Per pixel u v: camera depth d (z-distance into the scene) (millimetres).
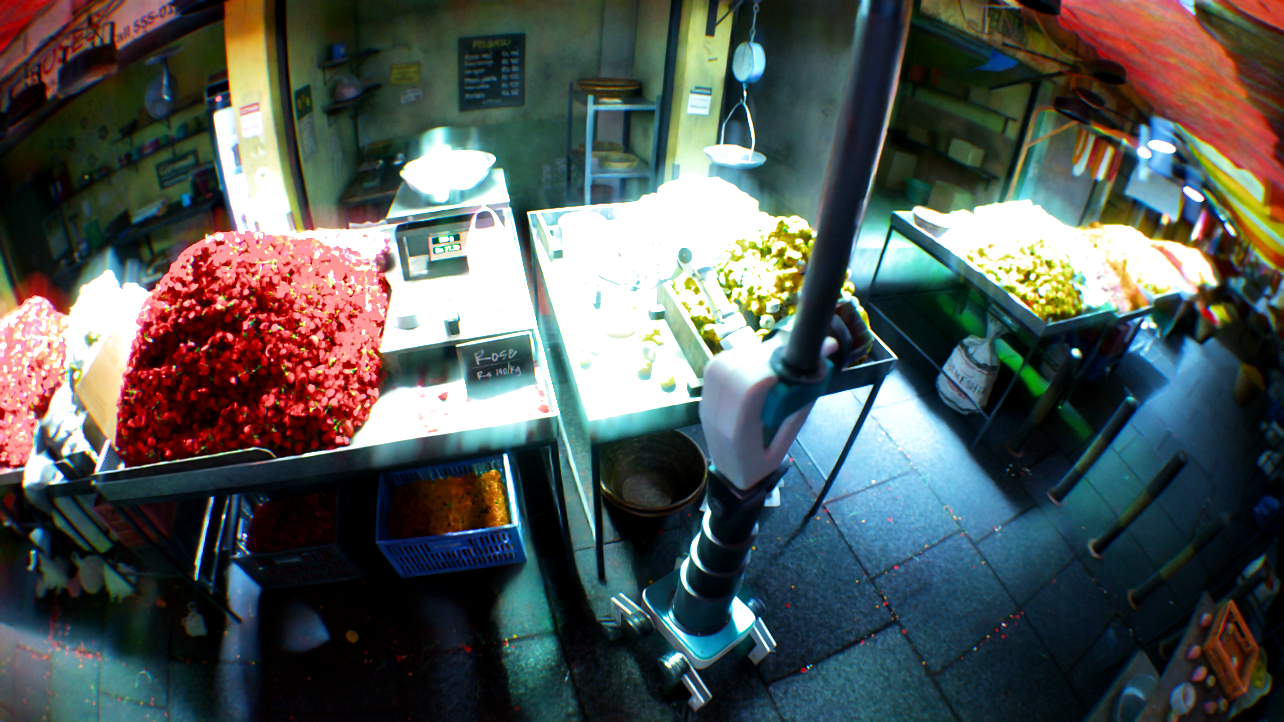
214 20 1093
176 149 2560
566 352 1410
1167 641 1305
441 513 1627
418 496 1650
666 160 2591
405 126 3286
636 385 1390
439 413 1195
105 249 2206
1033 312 2013
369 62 2804
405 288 1436
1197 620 837
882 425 2585
